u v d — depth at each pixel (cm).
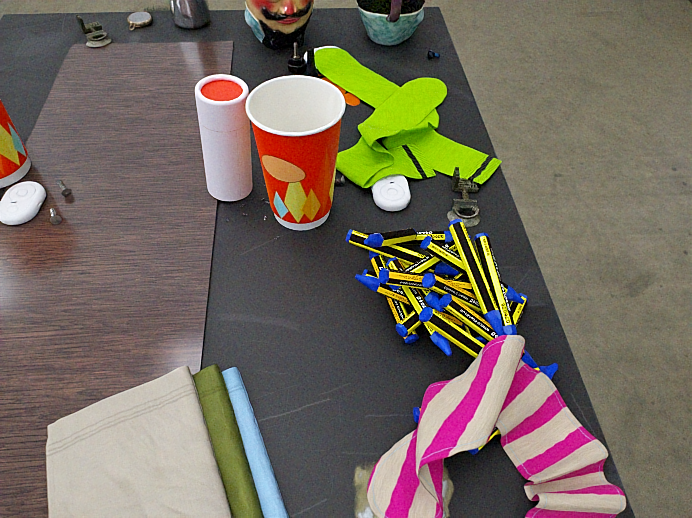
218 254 55.6
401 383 46.9
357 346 49.1
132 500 39.0
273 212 59.5
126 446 41.4
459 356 48.7
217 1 246.1
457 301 45.3
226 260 55.1
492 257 48.7
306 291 52.9
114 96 72.0
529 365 47.3
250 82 75.1
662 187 173.8
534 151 183.8
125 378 46.4
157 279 53.1
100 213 58.5
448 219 59.4
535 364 47.5
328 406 45.5
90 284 52.5
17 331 49.1
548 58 221.3
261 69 77.2
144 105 70.8
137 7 241.1
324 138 48.3
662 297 146.2
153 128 67.9
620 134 190.7
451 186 62.7
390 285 47.3
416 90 74.2
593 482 41.6
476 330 45.9
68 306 50.9
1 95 72.1
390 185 60.8
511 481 41.9
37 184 59.5
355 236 51.7
